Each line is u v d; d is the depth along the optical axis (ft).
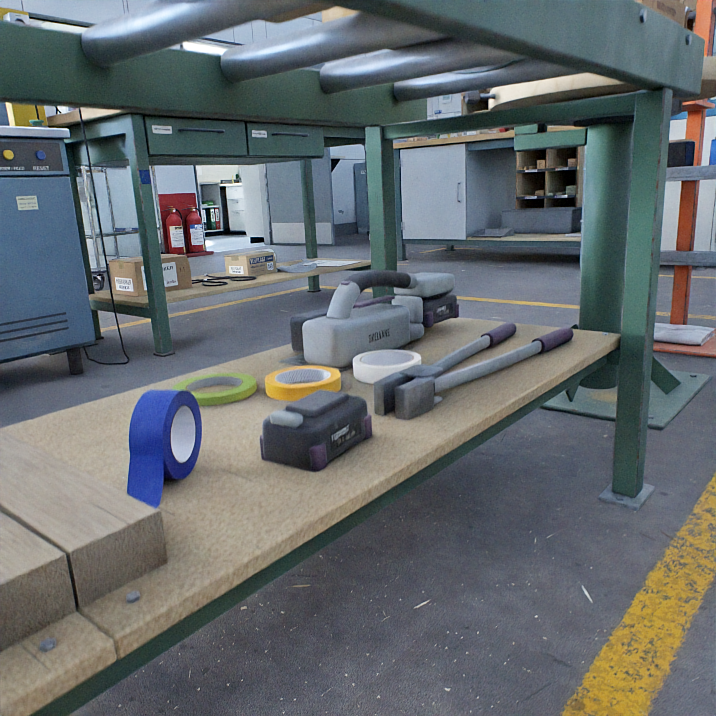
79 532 1.501
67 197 6.762
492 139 14.495
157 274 7.646
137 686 2.557
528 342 3.654
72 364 7.196
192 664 2.660
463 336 3.876
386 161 4.428
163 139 7.495
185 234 21.209
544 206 20.976
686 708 2.325
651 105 3.252
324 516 1.837
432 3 1.633
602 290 5.493
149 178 7.402
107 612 1.441
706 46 6.983
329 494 1.945
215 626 2.886
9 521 1.571
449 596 3.013
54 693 1.267
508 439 4.811
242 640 2.787
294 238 23.227
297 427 2.104
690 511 3.664
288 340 8.394
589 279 5.539
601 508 3.745
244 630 2.850
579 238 13.746
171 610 1.460
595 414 5.140
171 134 7.566
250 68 3.223
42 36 2.675
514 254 16.974
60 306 6.855
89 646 1.335
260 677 2.570
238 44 21.833
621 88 4.587
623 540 3.406
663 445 4.571
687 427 4.873
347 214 27.274
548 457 4.466
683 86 3.394
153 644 1.499
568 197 20.398
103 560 1.487
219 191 31.027
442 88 4.216
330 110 4.023
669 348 6.947
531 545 3.400
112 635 1.369
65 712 1.348
